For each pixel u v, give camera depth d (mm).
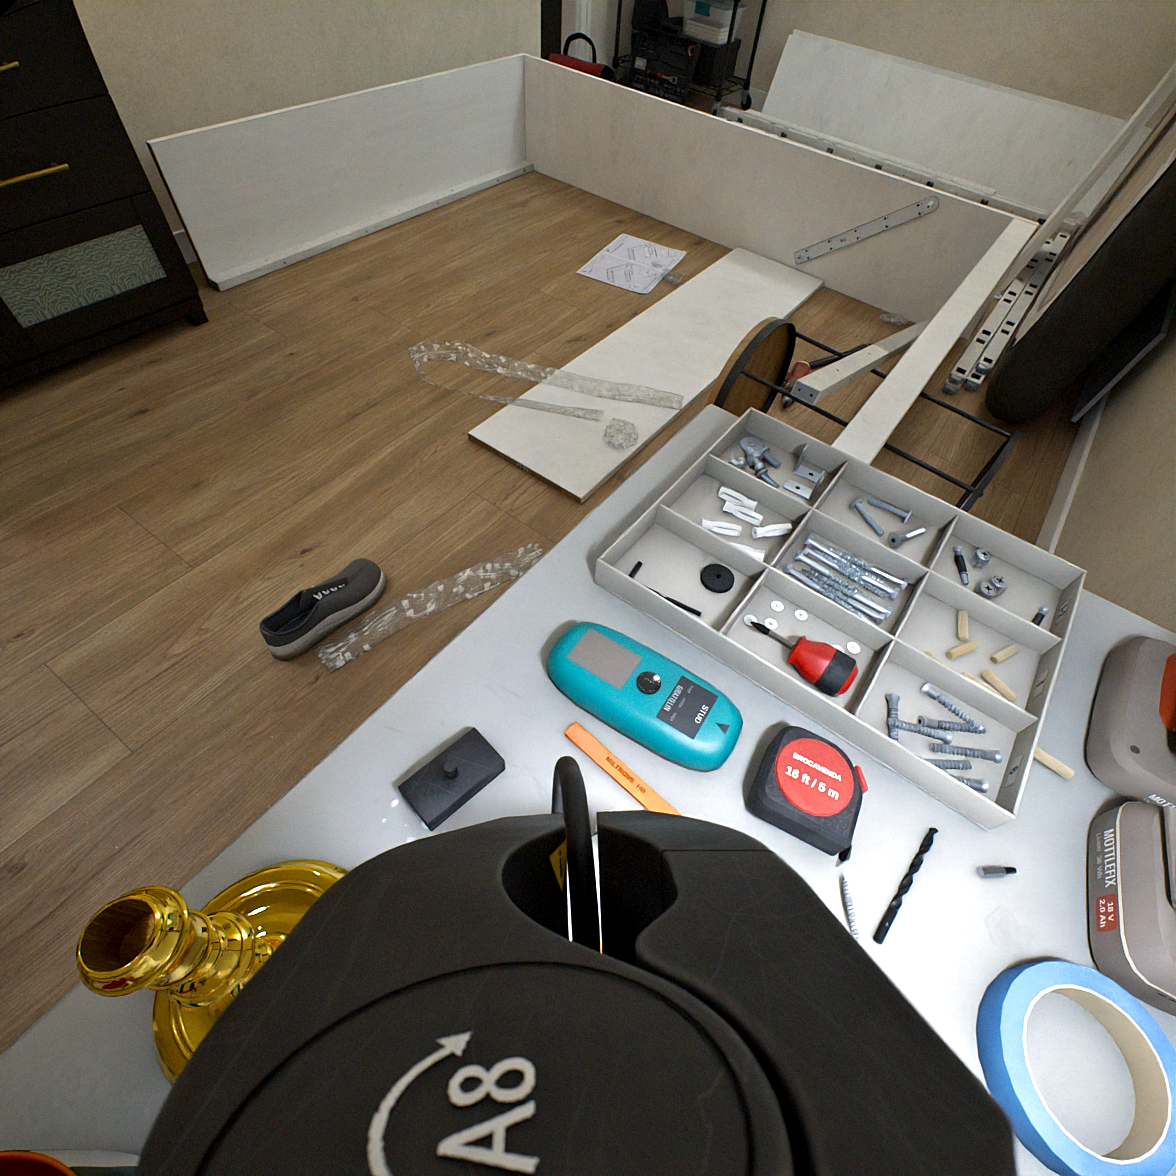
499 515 1564
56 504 1464
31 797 1075
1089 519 1419
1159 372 1601
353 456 1646
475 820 401
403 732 432
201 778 1117
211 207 1953
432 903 76
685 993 56
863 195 2180
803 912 70
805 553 555
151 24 1755
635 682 437
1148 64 2697
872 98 3283
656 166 2547
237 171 1958
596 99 2520
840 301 2390
